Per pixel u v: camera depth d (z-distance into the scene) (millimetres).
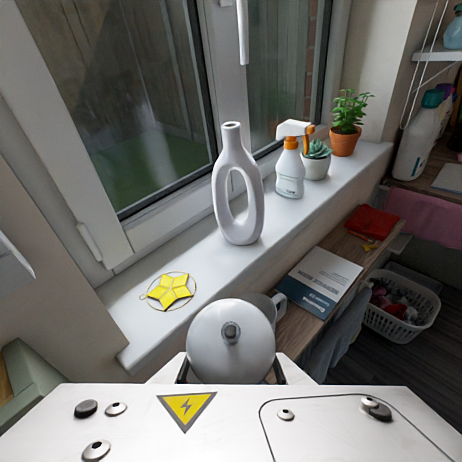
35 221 277
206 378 145
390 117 856
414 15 681
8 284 254
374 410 76
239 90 569
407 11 678
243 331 152
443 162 1074
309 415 77
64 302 336
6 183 248
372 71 793
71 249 480
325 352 790
